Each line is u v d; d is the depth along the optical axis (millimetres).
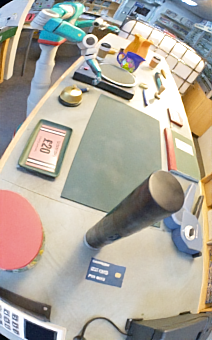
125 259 380
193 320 224
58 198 397
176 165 595
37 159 417
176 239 441
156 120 720
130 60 800
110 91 702
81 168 458
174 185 192
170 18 3330
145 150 590
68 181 425
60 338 144
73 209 398
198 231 455
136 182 505
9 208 194
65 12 465
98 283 326
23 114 1614
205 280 1316
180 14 3121
